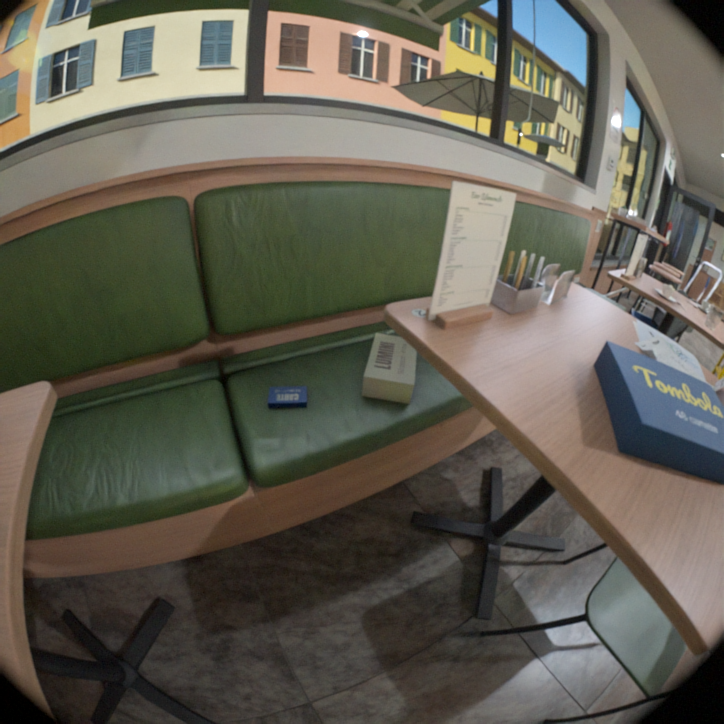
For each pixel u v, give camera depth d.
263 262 0.758
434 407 0.708
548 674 0.368
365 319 1.102
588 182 1.448
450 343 0.407
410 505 0.922
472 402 0.336
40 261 0.459
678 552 0.121
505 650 0.476
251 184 0.665
